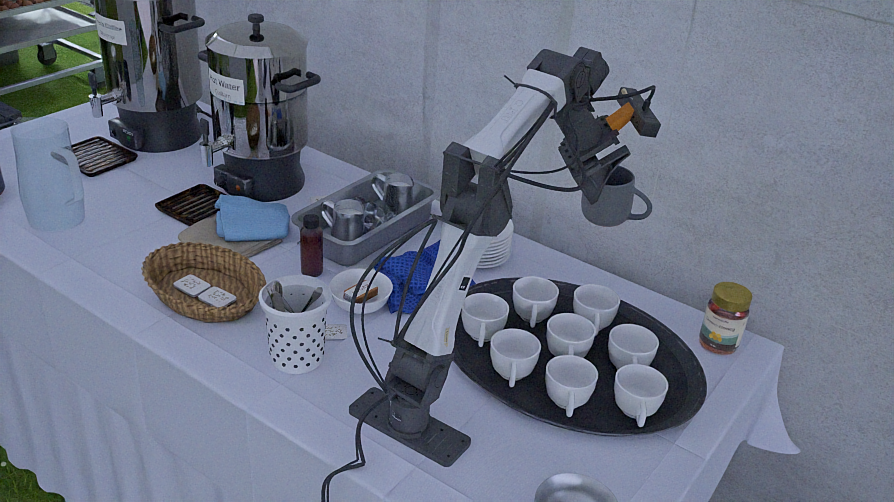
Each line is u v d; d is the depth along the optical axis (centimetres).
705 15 163.3
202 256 173.4
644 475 135.7
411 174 224.5
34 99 418.2
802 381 181.4
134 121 212.2
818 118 158.7
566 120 134.1
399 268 173.9
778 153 165.8
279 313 141.6
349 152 234.4
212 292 165.6
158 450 172.3
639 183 185.8
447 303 131.0
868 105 152.5
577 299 162.7
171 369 151.4
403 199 190.4
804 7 152.8
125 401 167.6
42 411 202.5
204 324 159.6
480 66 198.5
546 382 145.1
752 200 172.8
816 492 190.0
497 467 134.9
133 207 192.6
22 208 189.0
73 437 197.5
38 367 190.2
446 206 130.4
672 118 175.3
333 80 227.6
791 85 159.6
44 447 210.3
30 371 196.9
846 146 157.4
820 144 160.2
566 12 179.8
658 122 140.9
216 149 188.8
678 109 173.8
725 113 168.7
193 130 220.1
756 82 163.1
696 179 177.7
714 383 155.6
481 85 200.4
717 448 143.4
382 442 137.7
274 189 198.1
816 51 154.6
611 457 138.4
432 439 137.5
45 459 212.5
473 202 128.2
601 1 174.1
